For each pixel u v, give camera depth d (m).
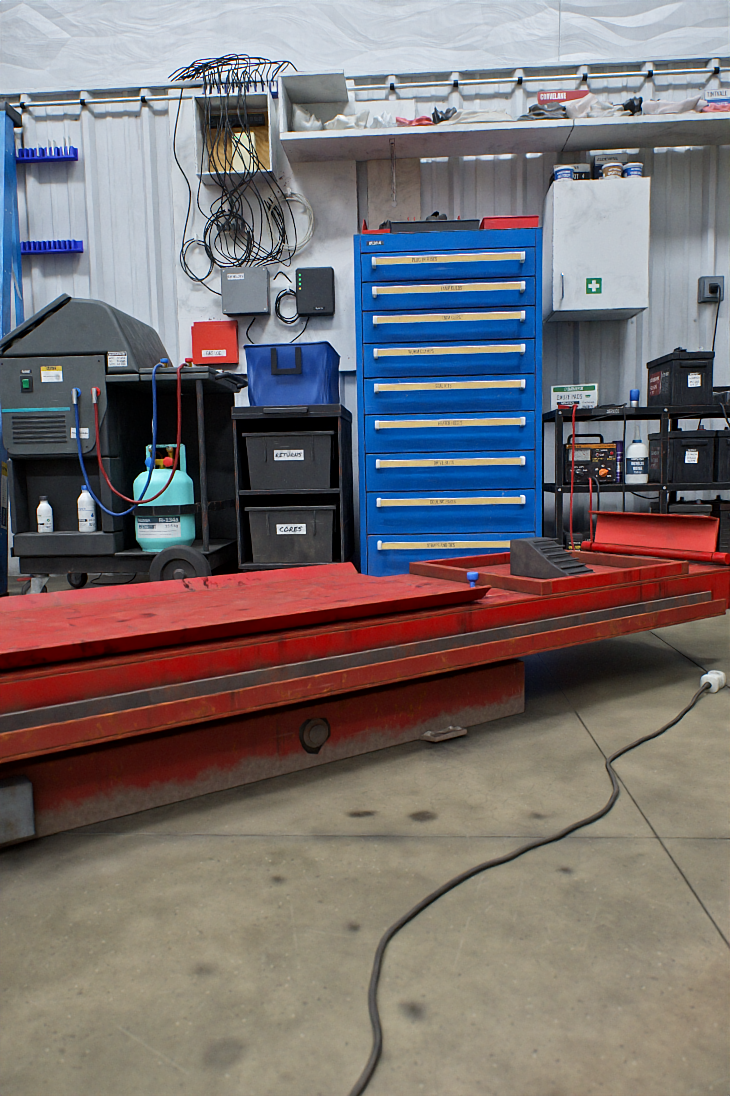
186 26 4.094
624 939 0.915
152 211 3.998
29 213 4.034
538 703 1.816
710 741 1.549
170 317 4.076
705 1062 0.726
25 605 1.605
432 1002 0.815
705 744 1.533
